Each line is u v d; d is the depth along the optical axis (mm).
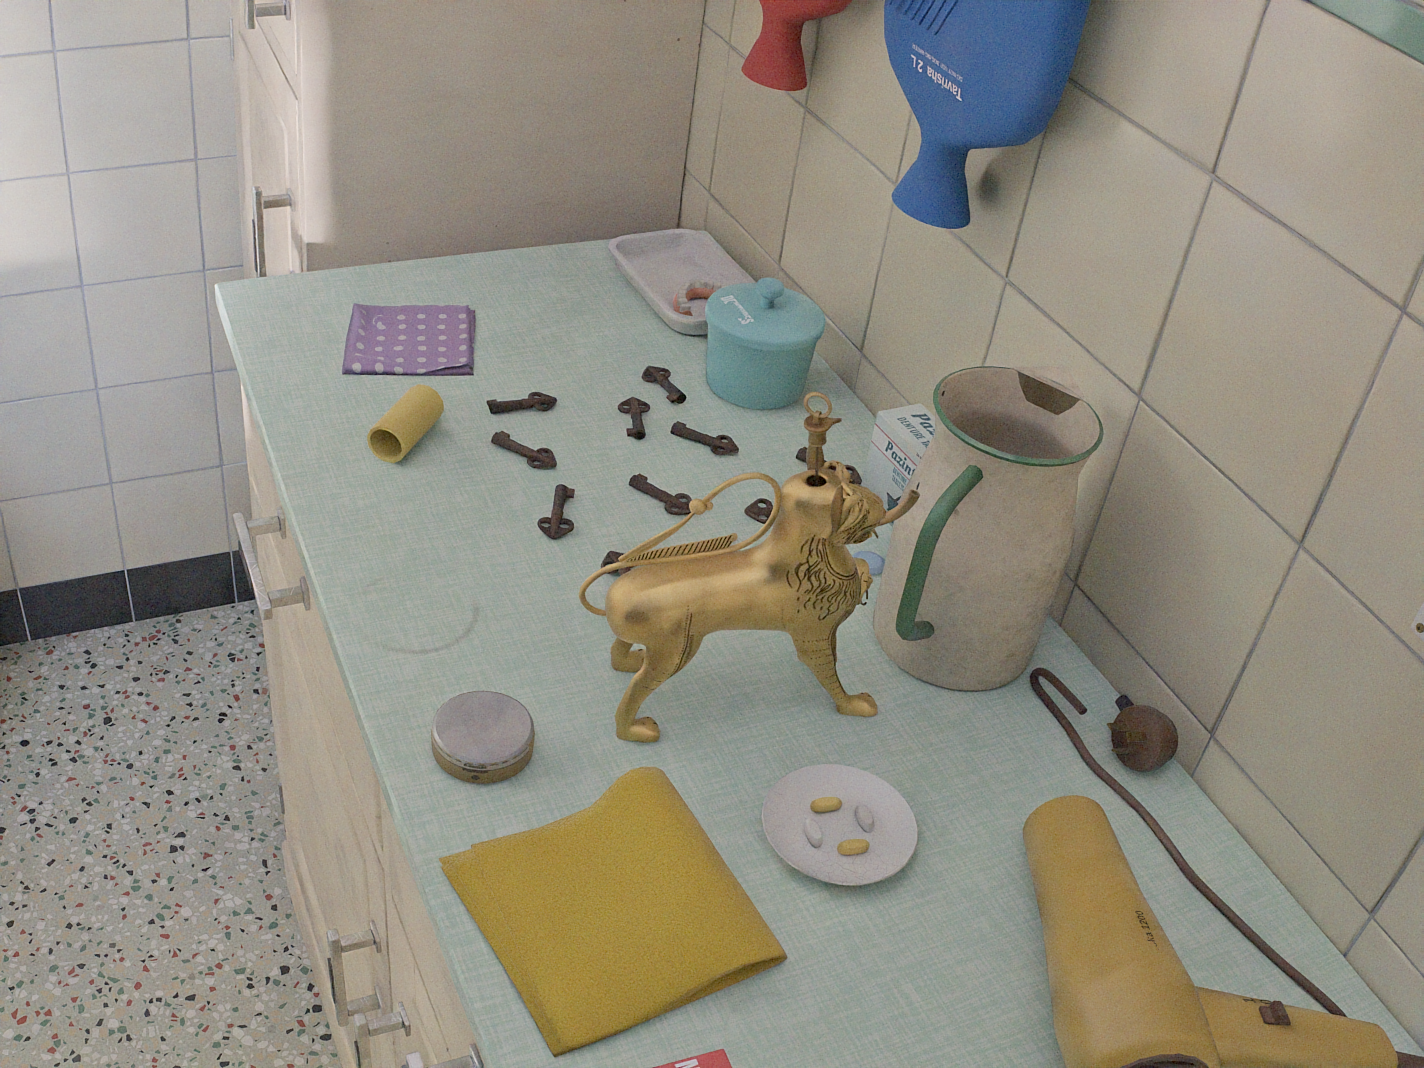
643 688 862
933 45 940
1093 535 971
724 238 1406
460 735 839
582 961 742
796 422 1180
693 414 1170
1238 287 807
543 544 1018
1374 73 689
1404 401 713
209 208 1749
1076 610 1001
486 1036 708
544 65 1323
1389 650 749
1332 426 761
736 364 1160
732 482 816
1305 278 759
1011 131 896
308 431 1089
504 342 1222
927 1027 743
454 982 749
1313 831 822
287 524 1129
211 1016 1599
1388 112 686
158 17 1576
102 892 1709
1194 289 840
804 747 894
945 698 944
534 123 1356
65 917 1672
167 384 1874
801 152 1240
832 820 844
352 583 961
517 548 1011
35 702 1935
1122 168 877
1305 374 772
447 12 1251
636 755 872
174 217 1736
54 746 1879
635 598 841
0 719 1901
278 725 1513
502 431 1108
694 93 1410
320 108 1257
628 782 812
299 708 1347
